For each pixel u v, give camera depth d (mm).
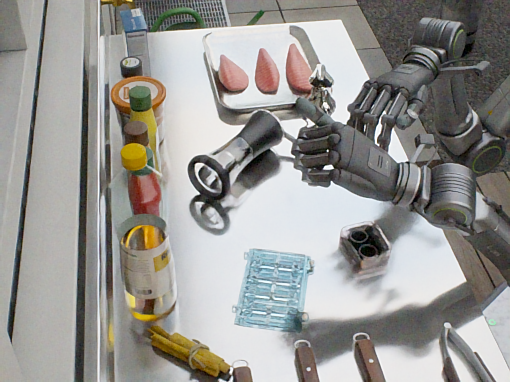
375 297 1124
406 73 1184
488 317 1875
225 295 1123
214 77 1535
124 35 1466
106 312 1061
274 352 1047
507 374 1025
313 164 1015
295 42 1663
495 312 1887
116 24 3450
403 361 1039
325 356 1043
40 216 858
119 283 1137
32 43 1031
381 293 1130
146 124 1151
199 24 2878
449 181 1034
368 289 1136
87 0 1968
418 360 1040
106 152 1361
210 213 1255
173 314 1095
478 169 1505
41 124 988
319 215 1256
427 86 1200
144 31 1449
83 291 1269
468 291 1136
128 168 921
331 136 1003
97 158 1204
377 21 3505
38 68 1110
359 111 1154
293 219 1247
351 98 1513
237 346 1054
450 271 1166
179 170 1337
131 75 1405
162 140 1401
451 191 1026
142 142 1145
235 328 1077
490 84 3123
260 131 1321
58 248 821
